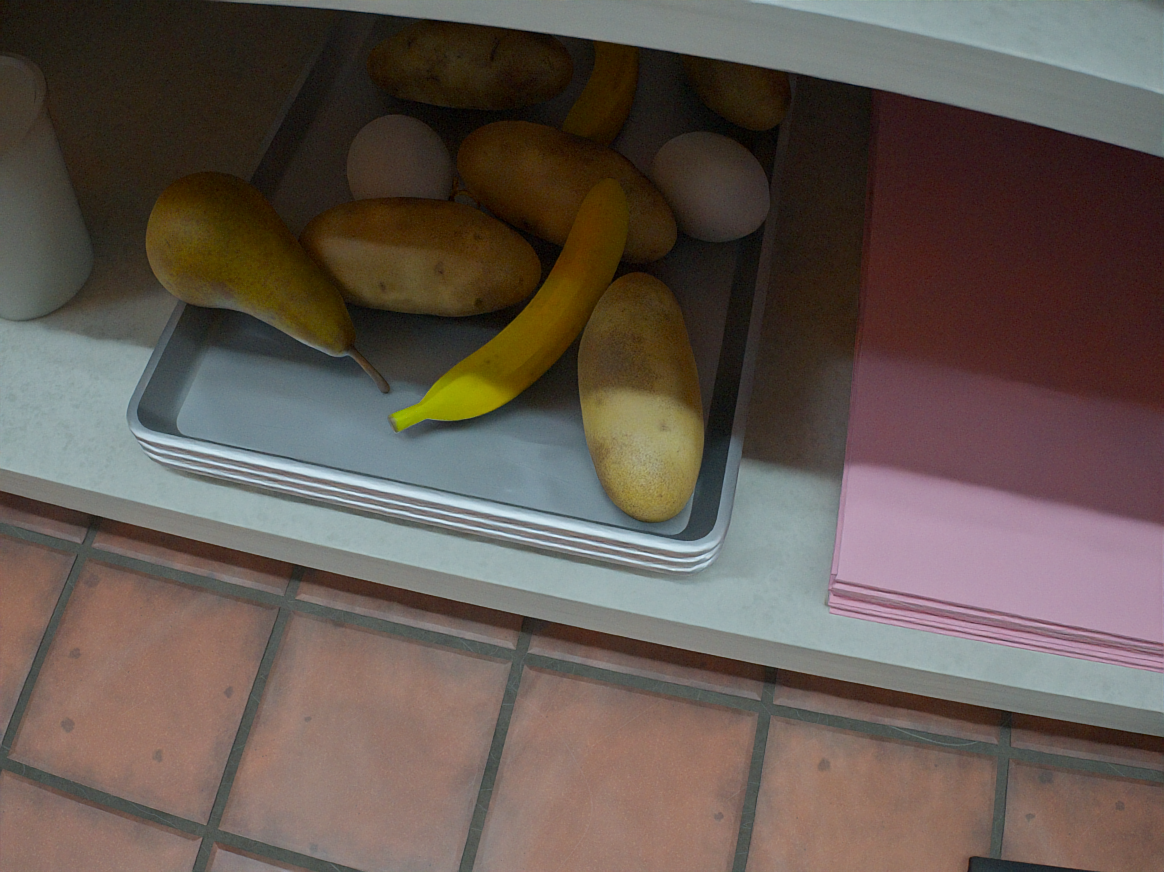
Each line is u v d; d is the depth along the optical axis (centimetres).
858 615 54.4
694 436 51.5
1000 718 64.8
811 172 70.0
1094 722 54.8
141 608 68.5
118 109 73.9
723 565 56.1
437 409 55.0
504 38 63.8
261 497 58.0
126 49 77.5
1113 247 62.2
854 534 52.6
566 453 56.6
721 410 57.1
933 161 65.4
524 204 59.3
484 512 52.3
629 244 58.5
